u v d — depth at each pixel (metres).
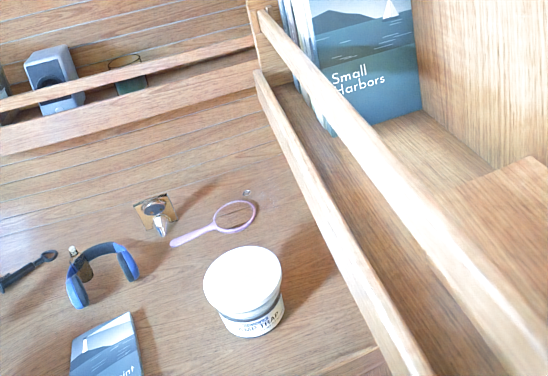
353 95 0.472
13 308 0.983
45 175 1.221
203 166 1.346
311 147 0.469
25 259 1.125
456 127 0.438
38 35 1.129
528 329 0.142
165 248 1.108
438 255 0.198
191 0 1.212
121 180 1.286
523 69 0.322
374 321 0.263
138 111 1.027
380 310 0.249
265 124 1.368
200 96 1.058
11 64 1.126
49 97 0.985
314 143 0.475
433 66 0.452
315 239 1.057
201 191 1.307
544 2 0.286
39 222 1.249
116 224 1.224
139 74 1.028
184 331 0.863
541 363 0.137
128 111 1.020
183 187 1.345
